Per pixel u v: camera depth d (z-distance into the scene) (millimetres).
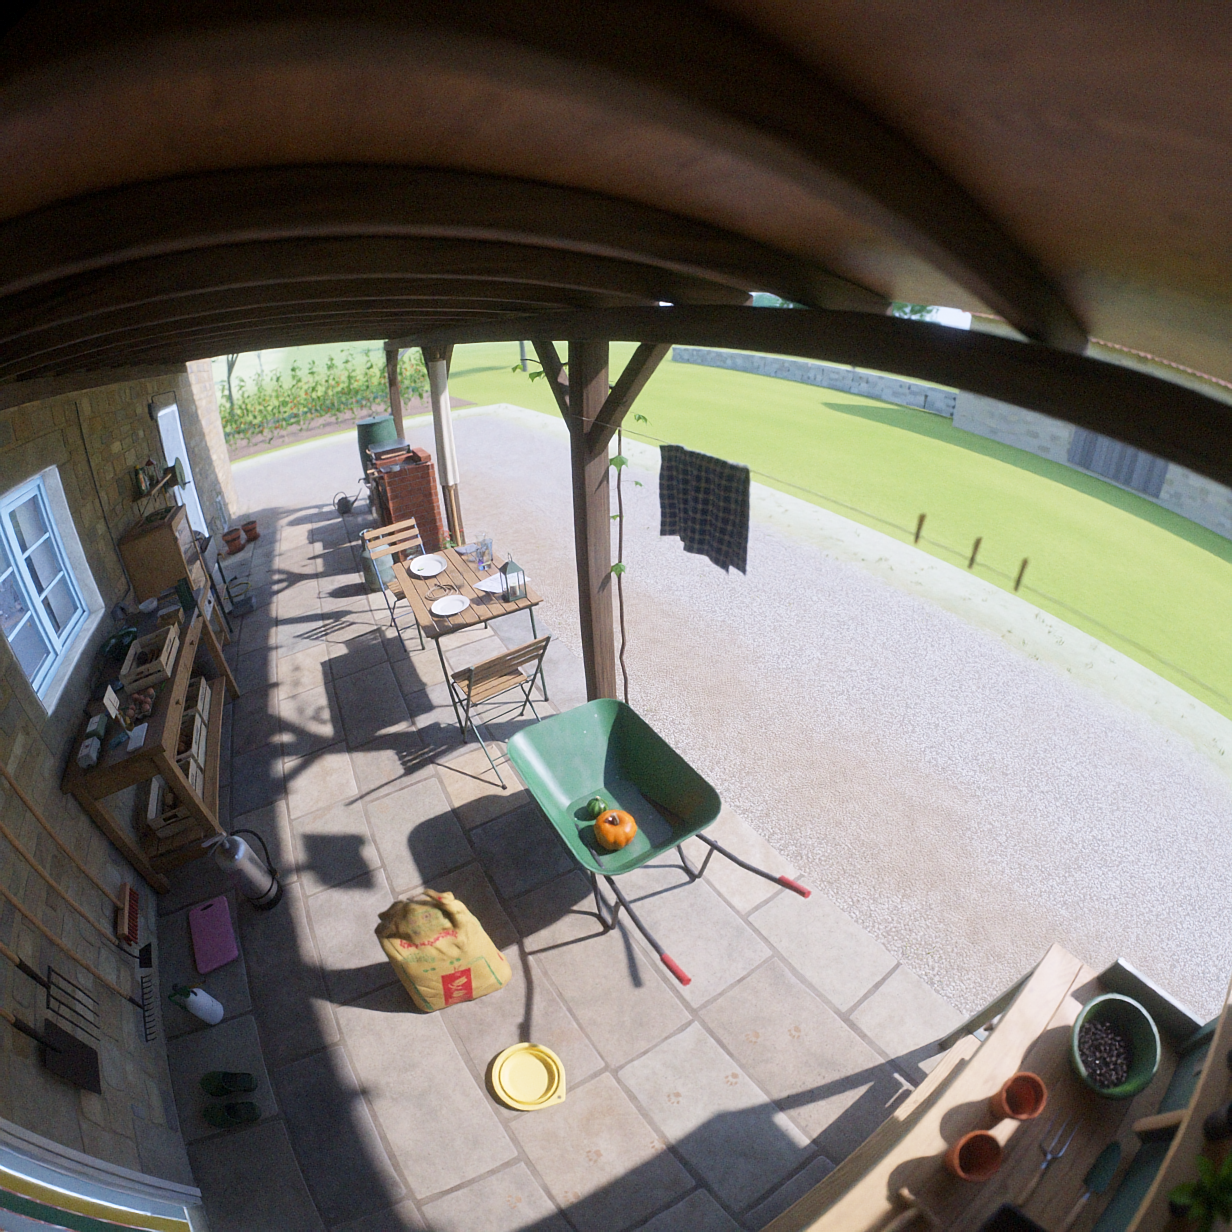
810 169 358
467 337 2982
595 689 2957
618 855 2046
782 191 641
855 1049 1653
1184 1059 767
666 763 2243
